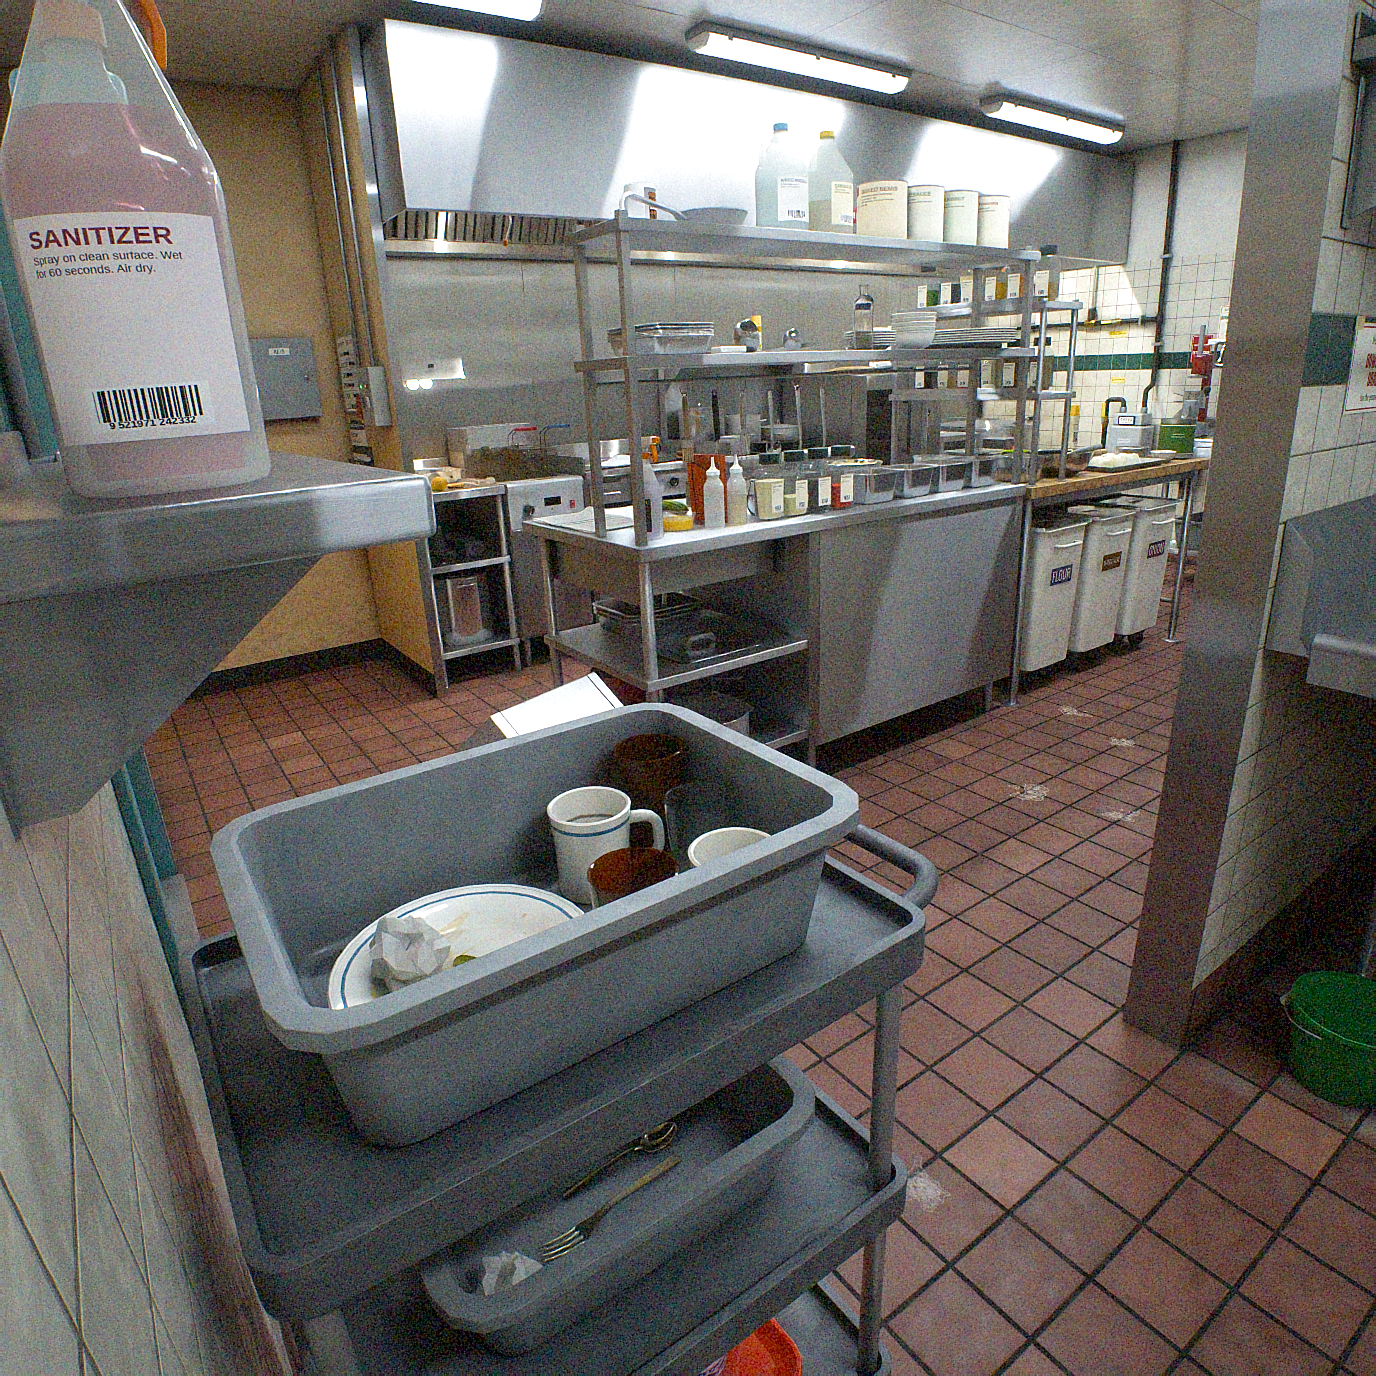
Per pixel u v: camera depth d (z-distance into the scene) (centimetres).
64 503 36.5
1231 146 500.1
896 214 258.2
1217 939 168.2
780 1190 91.9
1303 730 167.2
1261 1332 118.1
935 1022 184.1
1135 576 390.0
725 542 244.0
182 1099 78.9
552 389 478.6
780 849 68.1
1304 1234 131.7
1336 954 195.8
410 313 425.0
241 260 377.5
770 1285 79.7
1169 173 532.9
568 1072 66.4
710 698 293.6
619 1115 61.6
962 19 331.4
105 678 38.4
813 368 560.1
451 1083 59.4
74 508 34.1
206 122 355.9
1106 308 588.5
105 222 33.2
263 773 324.6
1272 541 136.7
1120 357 588.9
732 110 372.7
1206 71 393.4
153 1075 62.1
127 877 90.9
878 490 284.4
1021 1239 135.4
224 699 408.6
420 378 381.3
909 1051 176.5
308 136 373.0
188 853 268.4
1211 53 369.3
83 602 37.2
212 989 77.3
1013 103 433.4
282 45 321.6
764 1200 90.9
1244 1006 182.1
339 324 394.7
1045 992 190.9
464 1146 60.0
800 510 267.1
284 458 56.5
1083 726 330.5
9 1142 23.2
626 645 278.0
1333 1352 114.3
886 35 346.6
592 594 443.7
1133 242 562.3
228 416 37.7
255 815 77.5
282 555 36.3
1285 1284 124.4
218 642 40.9
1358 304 134.7
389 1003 52.6
